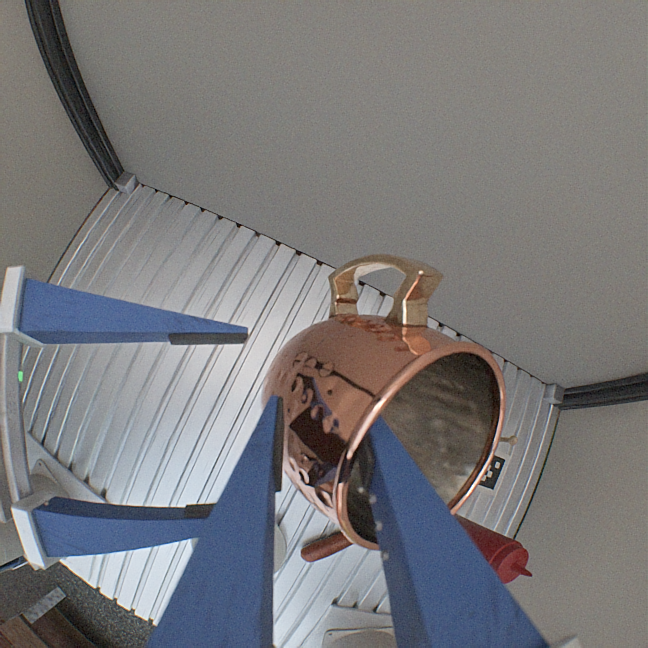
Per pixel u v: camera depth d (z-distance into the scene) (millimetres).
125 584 297
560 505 346
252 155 301
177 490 367
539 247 237
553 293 276
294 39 157
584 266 219
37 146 242
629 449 267
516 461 429
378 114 200
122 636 708
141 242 429
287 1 126
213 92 228
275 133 259
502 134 165
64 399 356
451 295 384
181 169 373
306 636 317
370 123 211
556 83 106
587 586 190
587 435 369
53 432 340
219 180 368
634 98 73
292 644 309
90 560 289
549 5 60
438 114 177
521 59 107
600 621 118
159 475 368
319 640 310
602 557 203
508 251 264
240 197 388
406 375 93
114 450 355
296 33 152
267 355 419
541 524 360
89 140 312
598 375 352
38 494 86
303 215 371
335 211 338
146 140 331
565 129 130
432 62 141
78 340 111
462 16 100
